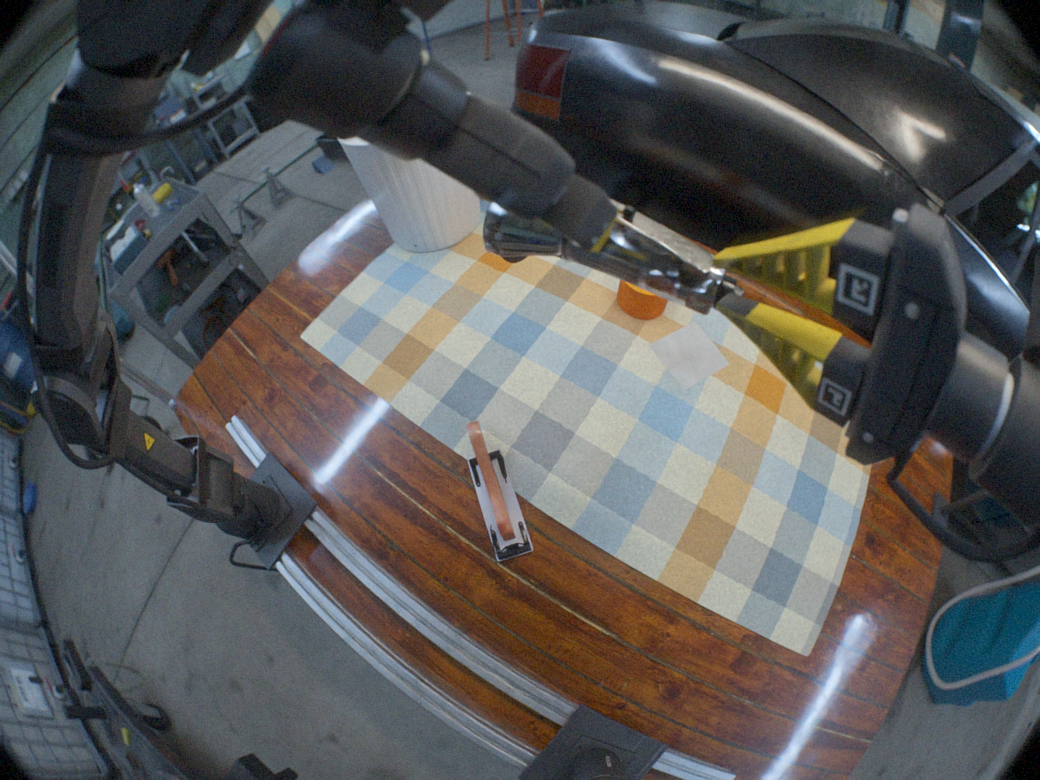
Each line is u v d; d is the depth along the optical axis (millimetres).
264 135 3237
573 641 429
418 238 711
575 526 496
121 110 59
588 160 890
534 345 625
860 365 138
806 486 477
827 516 449
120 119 62
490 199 154
